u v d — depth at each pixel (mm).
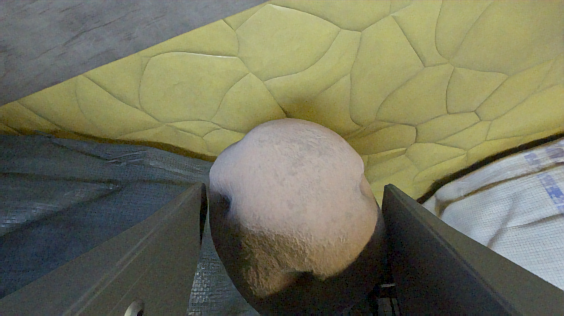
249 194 71
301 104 236
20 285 161
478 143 314
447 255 56
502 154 345
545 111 266
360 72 207
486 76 219
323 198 67
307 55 191
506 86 232
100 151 236
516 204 291
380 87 223
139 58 185
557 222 258
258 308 79
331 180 70
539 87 235
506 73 217
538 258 262
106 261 52
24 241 174
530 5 167
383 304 6468
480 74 216
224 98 224
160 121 246
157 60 187
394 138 296
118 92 211
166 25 167
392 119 263
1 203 183
